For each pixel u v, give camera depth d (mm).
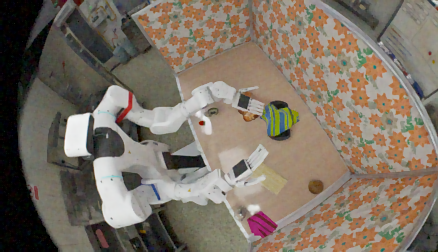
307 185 763
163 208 1275
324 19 458
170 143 1655
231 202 735
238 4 847
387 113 392
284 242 503
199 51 1052
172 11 645
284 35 776
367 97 462
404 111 314
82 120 186
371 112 471
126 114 451
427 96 483
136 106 500
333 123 769
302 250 379
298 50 740
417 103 245
